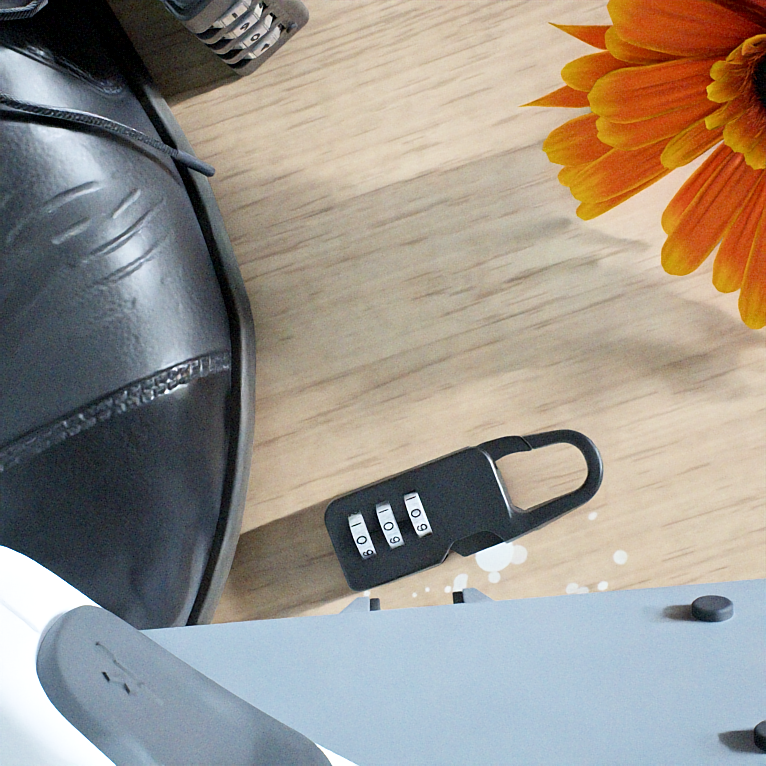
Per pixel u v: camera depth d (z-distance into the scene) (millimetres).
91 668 127
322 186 368
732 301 355
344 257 367
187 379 344
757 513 354
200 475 347
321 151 369
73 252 331
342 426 367
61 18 336
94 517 336
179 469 343
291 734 140
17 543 336
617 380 359
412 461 365
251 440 363
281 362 369
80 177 329
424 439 364
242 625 233
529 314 362
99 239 333
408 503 352
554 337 361
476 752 191
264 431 370
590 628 222
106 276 334
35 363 332
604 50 360
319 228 368
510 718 198
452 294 364
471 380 363
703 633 217
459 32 364
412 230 365
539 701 202
